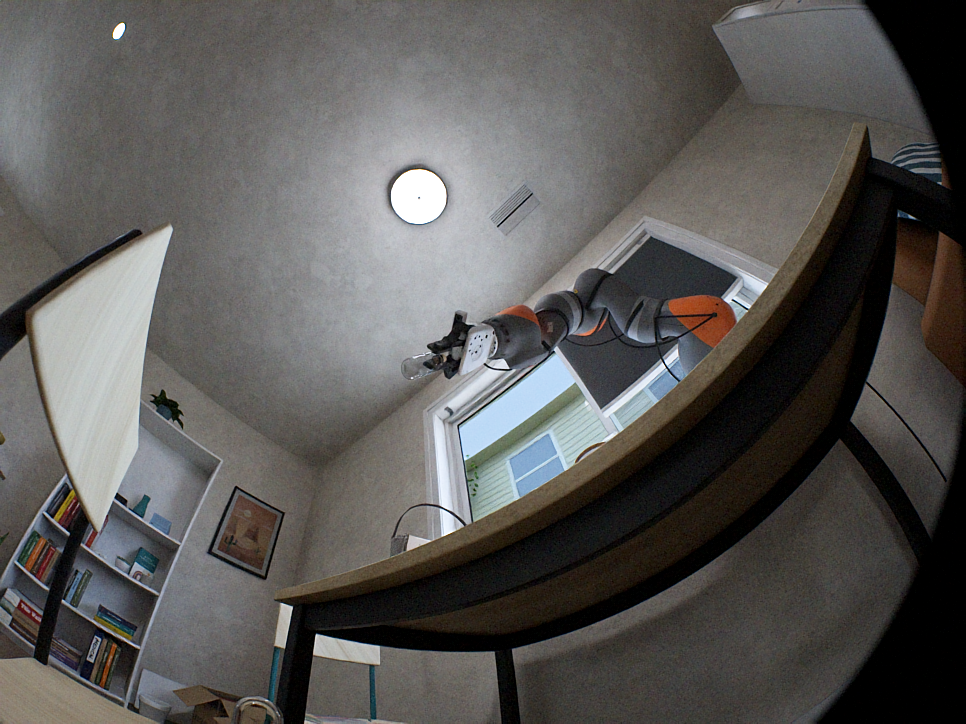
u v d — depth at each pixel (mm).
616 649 449
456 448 1798
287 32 1196
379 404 2407
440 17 1175
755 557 323
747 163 875
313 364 2240
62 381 122
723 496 293
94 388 173
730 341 177
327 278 1932
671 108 1277
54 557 631
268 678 1112
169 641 915
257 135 1499
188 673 826
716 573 391
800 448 279
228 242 1807
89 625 610
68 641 431
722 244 895
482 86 1376
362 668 927
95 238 1720
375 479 2004
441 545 298
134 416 302
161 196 1627
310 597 400
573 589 409
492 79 1352
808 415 226
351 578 355
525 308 782
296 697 268
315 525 2171
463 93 1402
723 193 986
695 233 1058
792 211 589
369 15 1171
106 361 183
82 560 852
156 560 1196
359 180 1650
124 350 214
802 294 135
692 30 916
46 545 633
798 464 304
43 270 1554
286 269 1902
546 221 1734
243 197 1674
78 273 116
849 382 188
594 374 1233
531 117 1444
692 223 1113
